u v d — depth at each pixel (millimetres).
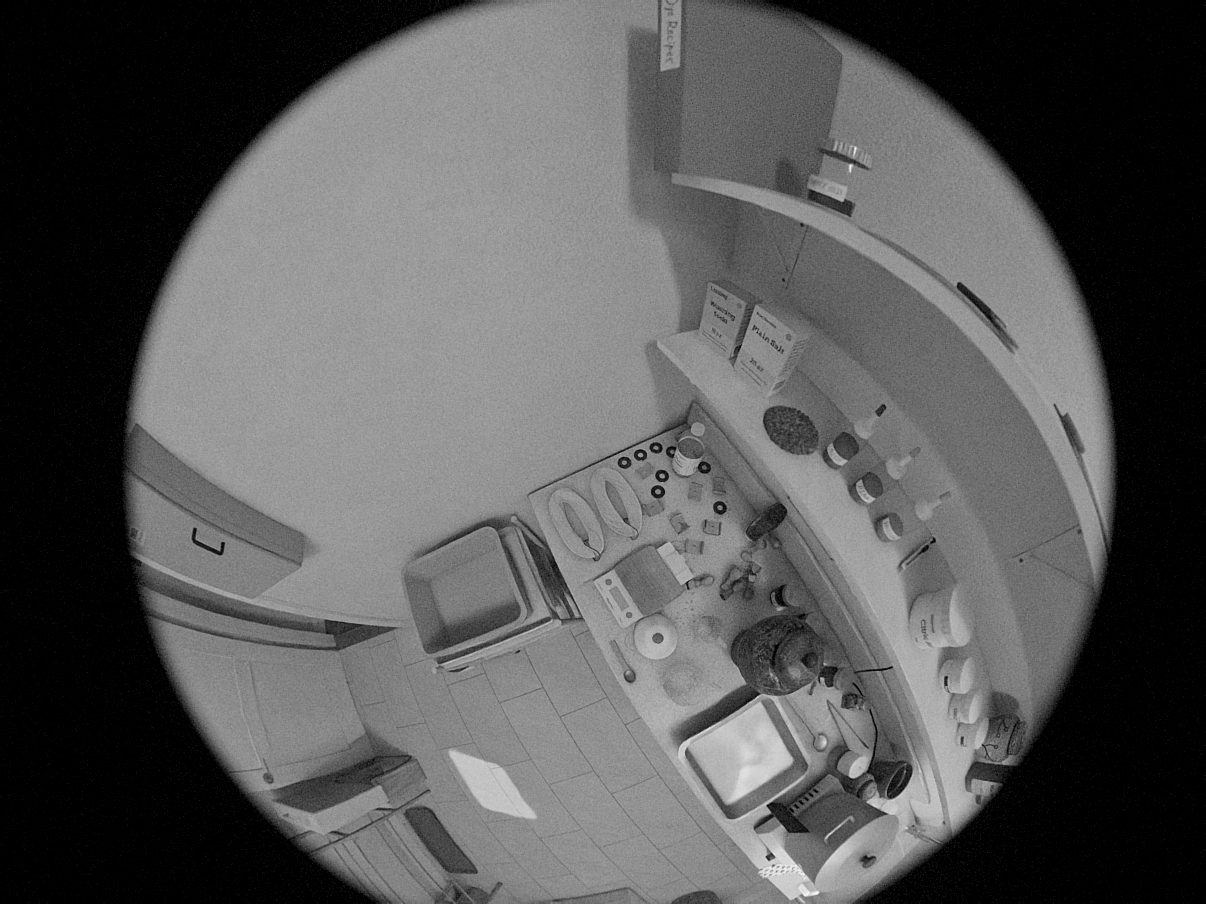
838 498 354
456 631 745
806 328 338
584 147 219
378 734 936
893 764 279
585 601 703
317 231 130
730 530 794
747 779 421
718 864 539
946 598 197
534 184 245
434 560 757
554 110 156
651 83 141
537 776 968
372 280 234
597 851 666
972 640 195
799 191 240
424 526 729
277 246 100
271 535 329
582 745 1093
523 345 469
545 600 802
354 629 1297
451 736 1044
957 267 127
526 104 137
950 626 170
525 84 109
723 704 553
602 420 777
